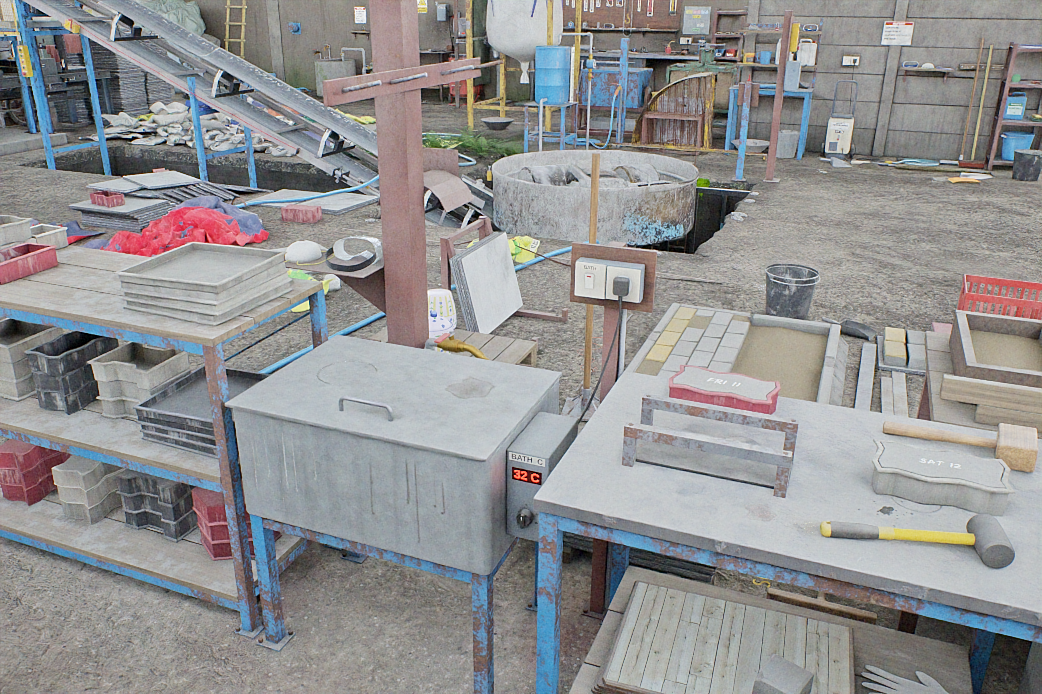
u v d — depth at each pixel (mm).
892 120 9820
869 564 1529
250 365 4307
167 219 6451
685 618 2195
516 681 2342
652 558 2726
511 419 2101
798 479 1796
